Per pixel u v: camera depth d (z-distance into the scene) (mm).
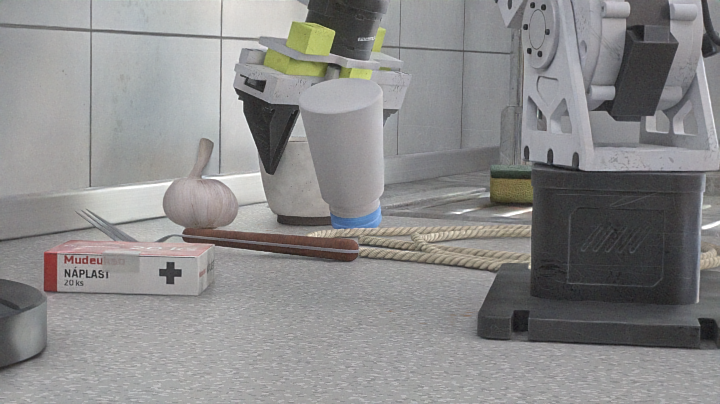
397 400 584
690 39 785
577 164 767
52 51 1141
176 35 1297
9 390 588
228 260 997
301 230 1192
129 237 1059
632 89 783
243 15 1400
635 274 771
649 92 787
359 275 938
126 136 1237
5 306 688
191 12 1317
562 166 786
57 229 1135
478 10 1948
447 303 832
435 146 1841
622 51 775
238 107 1400
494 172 1504
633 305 765
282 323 755
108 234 1042
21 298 698
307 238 1008
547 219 778
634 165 770
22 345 637
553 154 793
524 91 827
